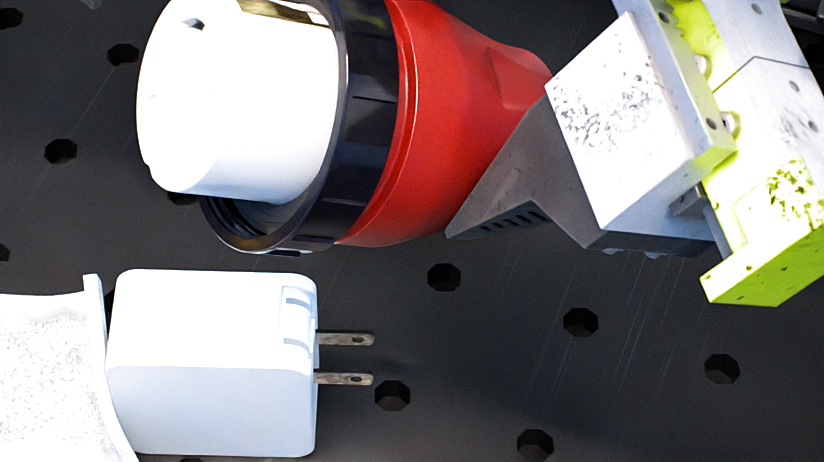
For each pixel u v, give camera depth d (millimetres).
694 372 534
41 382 520
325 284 550
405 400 537
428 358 534
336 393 526
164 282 476
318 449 513
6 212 564
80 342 521
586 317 552
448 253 559
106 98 595
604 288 552
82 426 511
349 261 556
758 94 311
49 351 526
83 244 557
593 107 331
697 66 320
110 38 612
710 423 523
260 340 465
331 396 525
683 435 520
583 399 527
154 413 486
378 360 533
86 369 517
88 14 619
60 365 523
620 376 532
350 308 545
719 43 319
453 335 540
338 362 532
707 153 309
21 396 517
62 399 517
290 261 555
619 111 325
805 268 313
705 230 342
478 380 530
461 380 530
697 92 314
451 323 542
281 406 481
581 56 335
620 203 322
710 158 311
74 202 567
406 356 534
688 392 529
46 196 569
